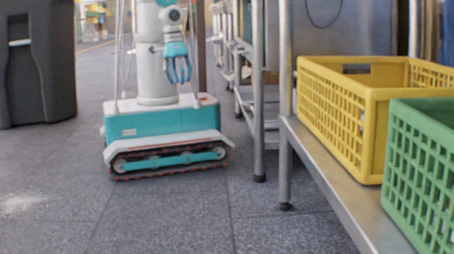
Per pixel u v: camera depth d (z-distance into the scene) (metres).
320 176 0.755
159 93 1.590
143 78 1.582
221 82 3.561
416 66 1.094
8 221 1.140
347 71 2.186
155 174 1.528
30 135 2.083
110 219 1.196
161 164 1.533
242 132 2.079
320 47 1.343
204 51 2.303
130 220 1.193
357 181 0.709
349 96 0.737
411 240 0.490
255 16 1.315
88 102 2.891
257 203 1.303
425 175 0.462
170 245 1.061
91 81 3.867
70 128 2.210
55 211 1.231
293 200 1.317
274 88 2.307
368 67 1.373
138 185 1.449
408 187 0.516
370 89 0.642
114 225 1.160
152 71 1.564
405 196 0.520
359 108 0.694
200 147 1.564
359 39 1.345
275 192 1.380
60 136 2.059
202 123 1.639
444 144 0.411
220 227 1.156
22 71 2.190
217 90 3.201
